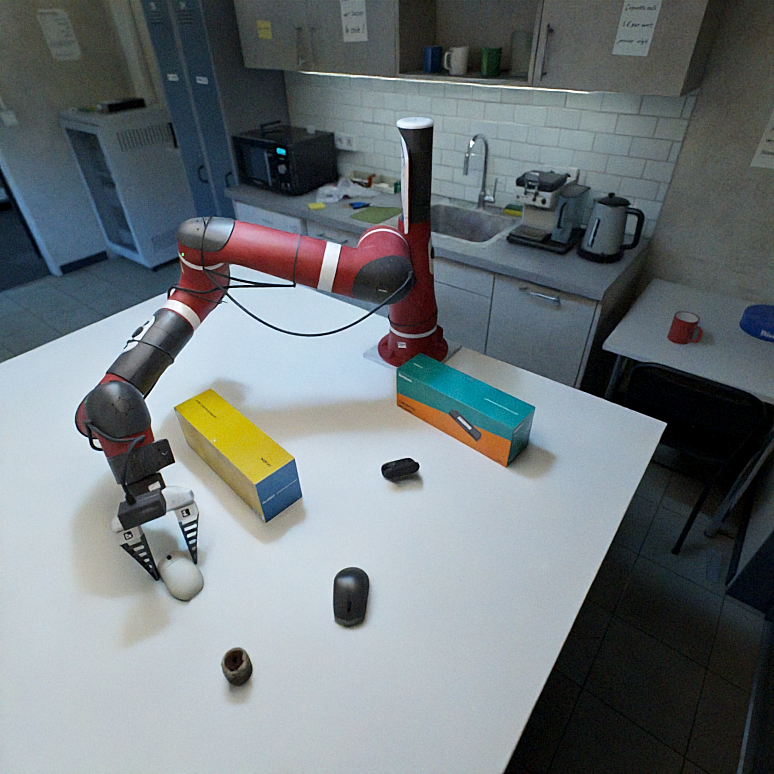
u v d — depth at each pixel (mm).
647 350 1733
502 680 754
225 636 815
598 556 918
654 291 2079
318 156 2690
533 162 2270
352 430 1204
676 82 1568
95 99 3800
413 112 2515
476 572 898
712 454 1719
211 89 2661
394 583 884
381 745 691
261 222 2803
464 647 794
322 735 702
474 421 1094
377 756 681
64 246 4003
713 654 1624
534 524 977
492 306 2130
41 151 3650
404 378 1194
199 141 2953
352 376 1378
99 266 4192
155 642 810
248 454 980
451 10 2133
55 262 3994
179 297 1096
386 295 1080
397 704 731
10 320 3486
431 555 927
